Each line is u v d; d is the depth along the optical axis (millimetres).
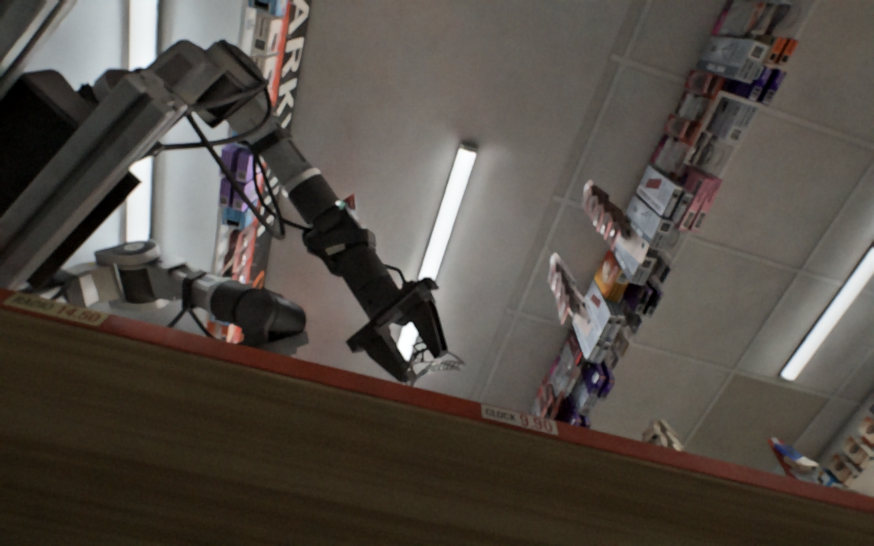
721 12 2072
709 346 2778
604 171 2356
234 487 427
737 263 2561
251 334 681
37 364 372
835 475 2927
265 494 431
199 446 407
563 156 2328
